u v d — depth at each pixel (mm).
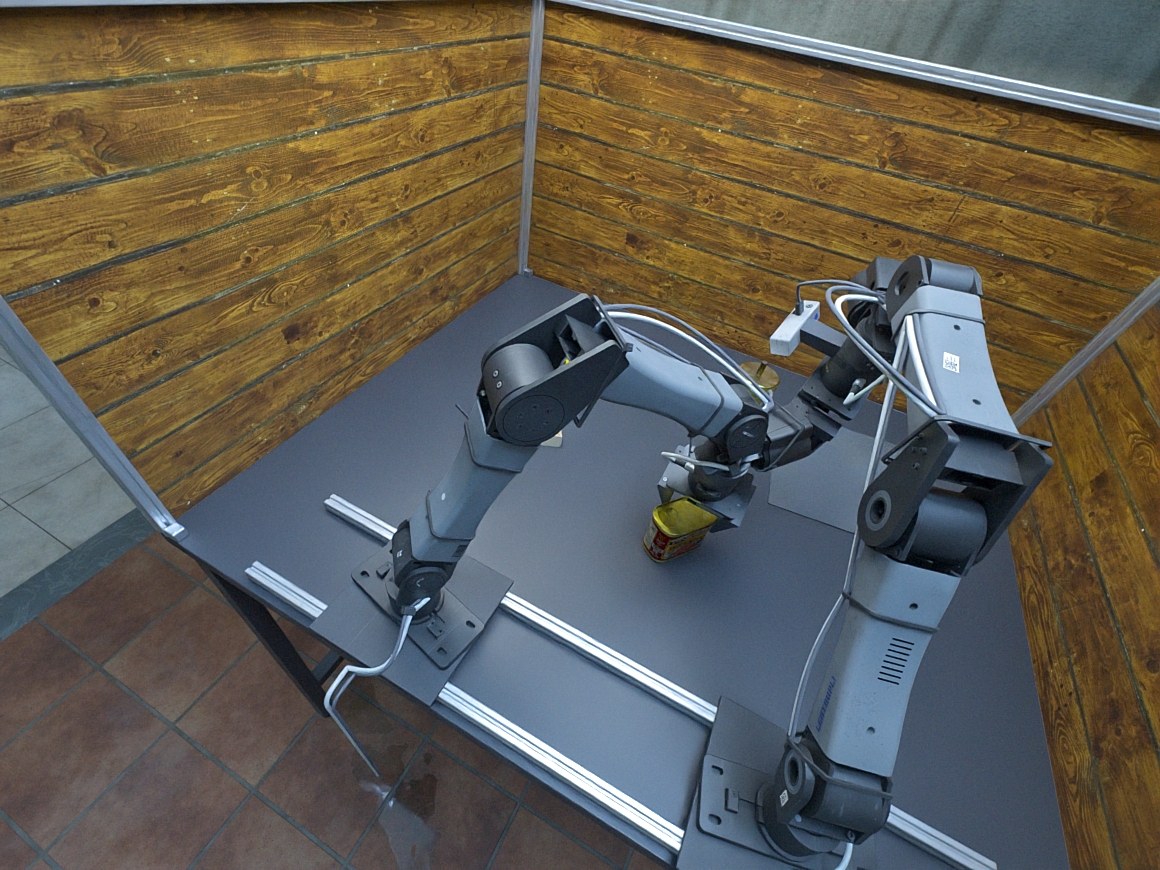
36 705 1306
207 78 543
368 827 1217
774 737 599
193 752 1277
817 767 448
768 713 643
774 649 704
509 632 675
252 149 615
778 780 495
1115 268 829
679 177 1051
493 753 586
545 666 650
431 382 1013
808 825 475
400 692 619
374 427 908
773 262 1068
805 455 611
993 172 826
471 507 490
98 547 1617
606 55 978
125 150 505
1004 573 849
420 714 1399
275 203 670
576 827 1264
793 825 473
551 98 1073
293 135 654
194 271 613
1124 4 992
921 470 395
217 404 716
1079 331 901
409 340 1060
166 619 1494
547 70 1043
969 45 1119
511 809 1274
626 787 567
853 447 1027
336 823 1213
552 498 843
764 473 946
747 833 521
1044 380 972
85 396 563
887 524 421
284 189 673
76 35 442
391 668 601
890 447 1041
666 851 531
